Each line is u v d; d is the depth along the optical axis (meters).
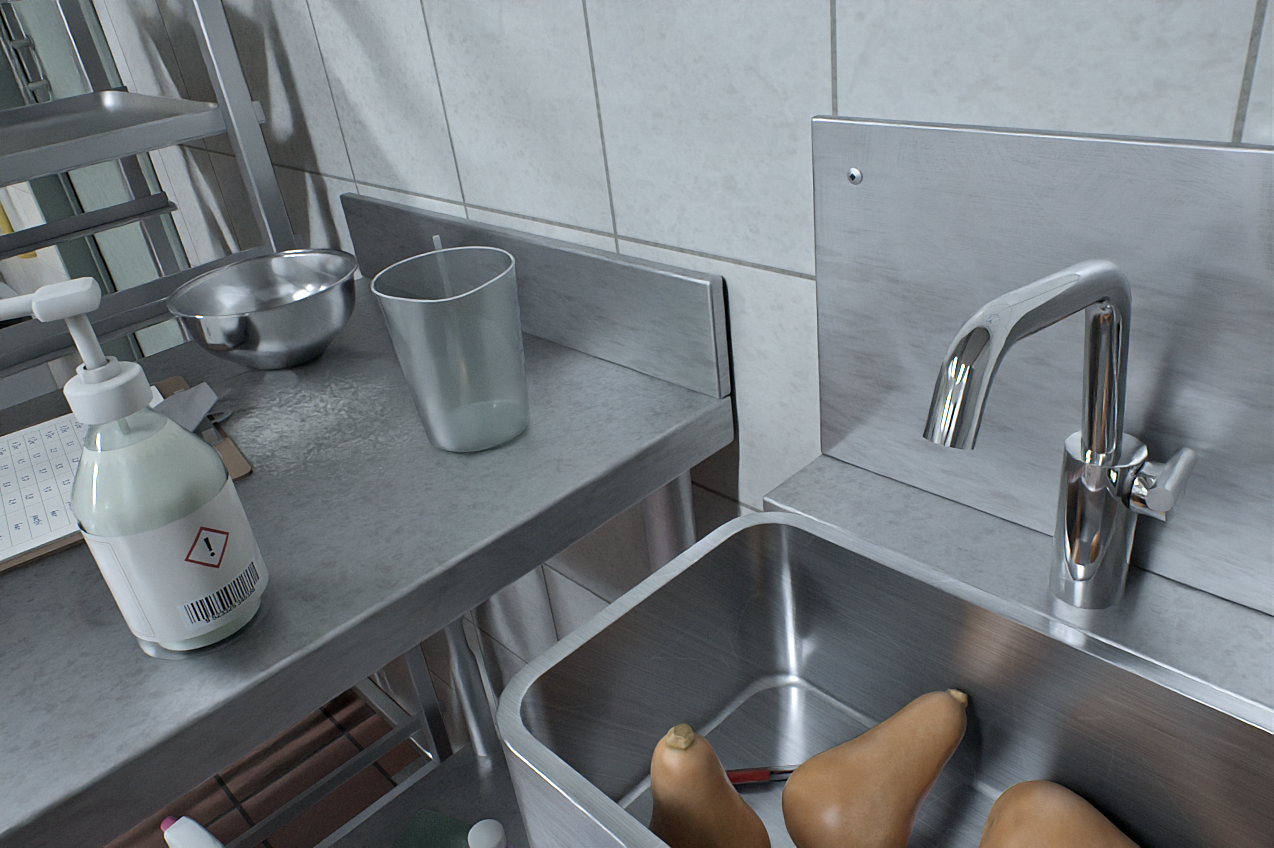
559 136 0.700
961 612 0.494
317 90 0.944
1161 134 0.406
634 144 0.646
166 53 1.194
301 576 0.541
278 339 0.766
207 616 0.478
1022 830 0.443
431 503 0.593
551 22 0.654
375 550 0.555
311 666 0.489
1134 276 0.430
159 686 0.473
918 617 0.519
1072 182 0.432
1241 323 0.405
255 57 1.014
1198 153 0.390
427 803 1.223
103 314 0.911
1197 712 0.417
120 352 2.328
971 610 0.488
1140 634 0.451
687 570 0.540
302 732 1.675
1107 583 0.460
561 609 1.043
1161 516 0.425
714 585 0.564
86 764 0.432
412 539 0.561
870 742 0.489
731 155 0.587
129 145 0.886
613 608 0.514
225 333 0.756
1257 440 0.421
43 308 0.412
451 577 0.539
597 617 0.509
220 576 0.476
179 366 0.848
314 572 0.543
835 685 0.599
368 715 1.693
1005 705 0.499
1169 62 0.392
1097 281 0.357
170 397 0.749
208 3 0.877
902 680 0.551
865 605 0.546
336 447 0.675
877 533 0.545
